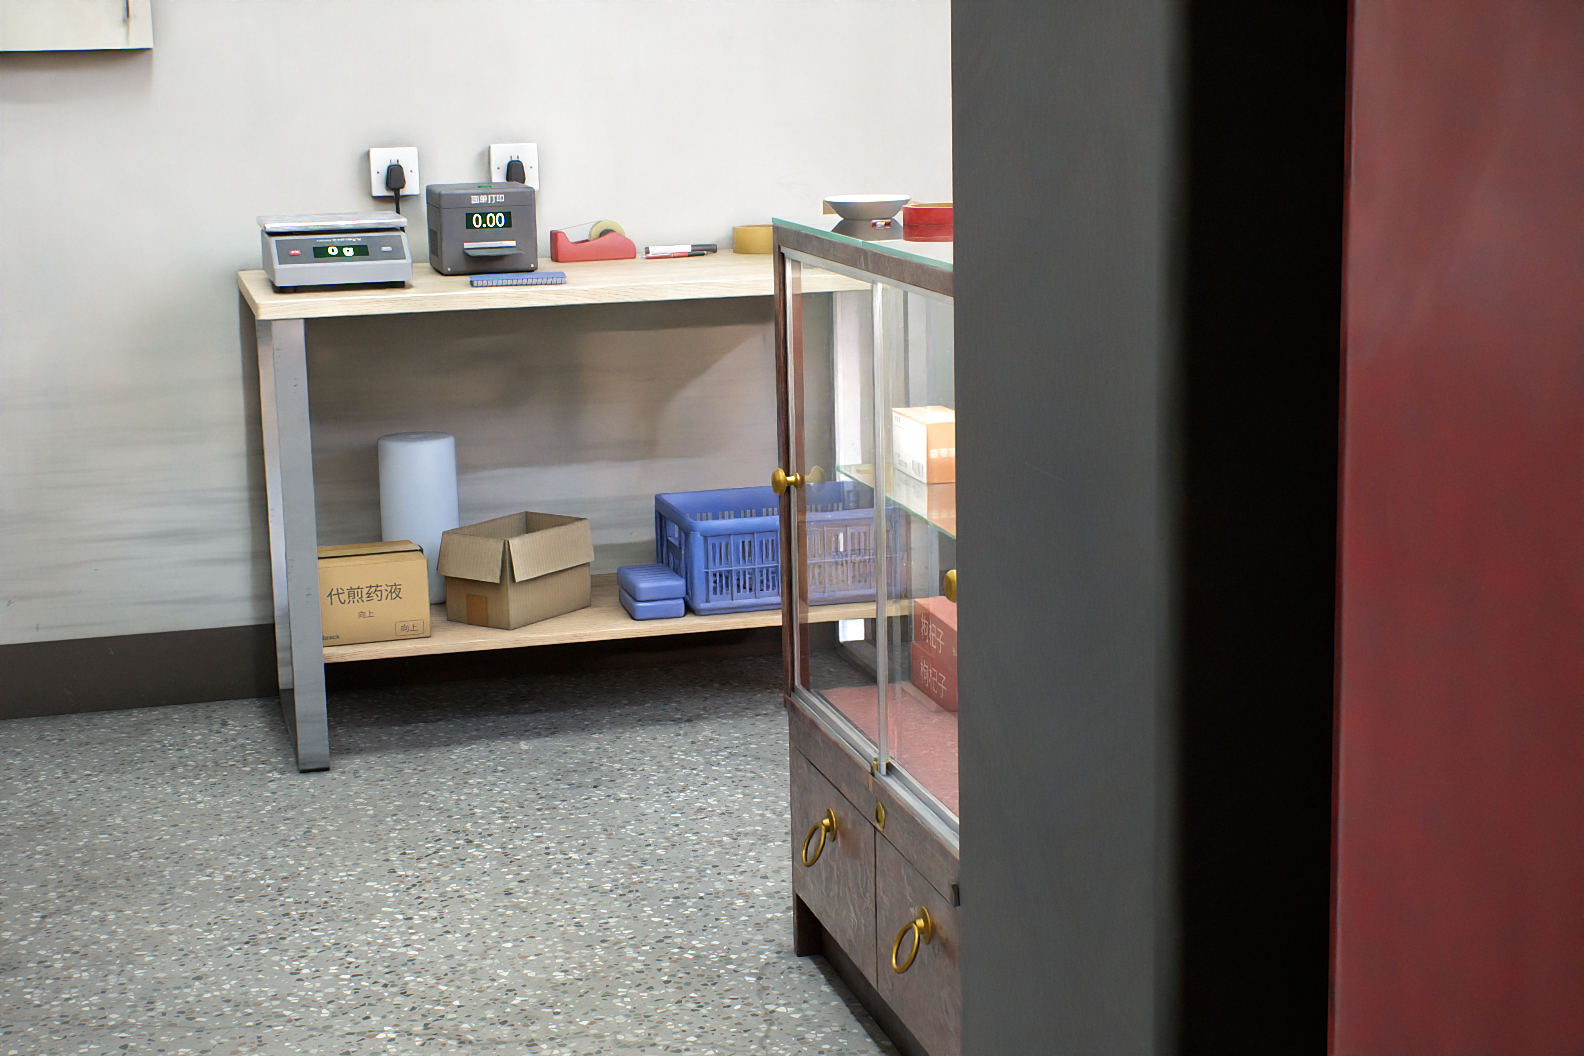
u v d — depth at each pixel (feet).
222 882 12.350
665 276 14.360
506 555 14.445
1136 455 0.437
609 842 12.813
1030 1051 0.514
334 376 15.550
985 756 0.528
